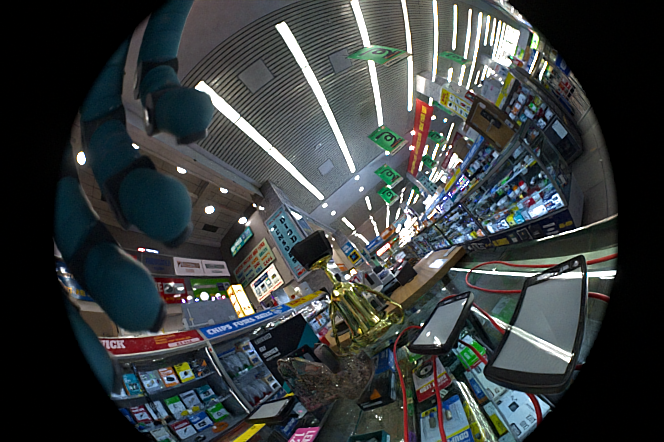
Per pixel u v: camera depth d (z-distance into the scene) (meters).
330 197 7.509
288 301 2.312
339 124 4.375
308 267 0.287
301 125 3.674
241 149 3.148
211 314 1.060
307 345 0.247
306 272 3.435
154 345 0.354
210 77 1.400
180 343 0.539
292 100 2.919
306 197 6.432
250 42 1.256
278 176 4.641
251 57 1.552
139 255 3.726
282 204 4.024
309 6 0.951
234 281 9.084
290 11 0.953
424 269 0.391
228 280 8.940
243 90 2.062
